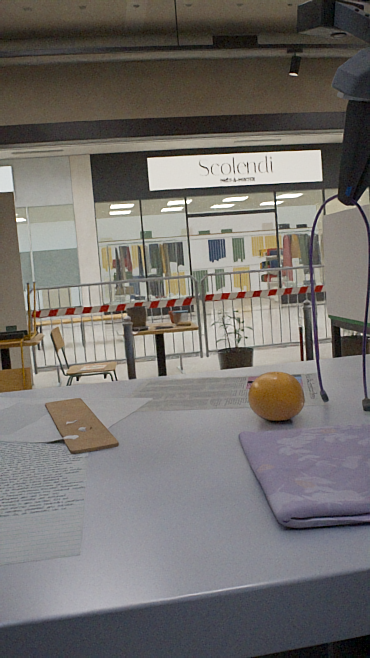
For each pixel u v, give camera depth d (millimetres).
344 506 398
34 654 316
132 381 983
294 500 411
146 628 324
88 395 897
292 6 4435
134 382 973
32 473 556
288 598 335
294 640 339
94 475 539
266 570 348
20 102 4831
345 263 2897
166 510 448
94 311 6317
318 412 696
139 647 325
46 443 654
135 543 397
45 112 4870
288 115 5187
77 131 4927
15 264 6118
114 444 621
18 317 6180
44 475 548
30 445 650
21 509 469
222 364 5014
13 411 823
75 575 359
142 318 4683
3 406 861
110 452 605
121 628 322
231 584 336
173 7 4312
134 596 331
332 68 5203
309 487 447
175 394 856
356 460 500
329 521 394
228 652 333
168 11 4376
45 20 4345
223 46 4044
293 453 533
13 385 4112
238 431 645
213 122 5093
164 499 470
